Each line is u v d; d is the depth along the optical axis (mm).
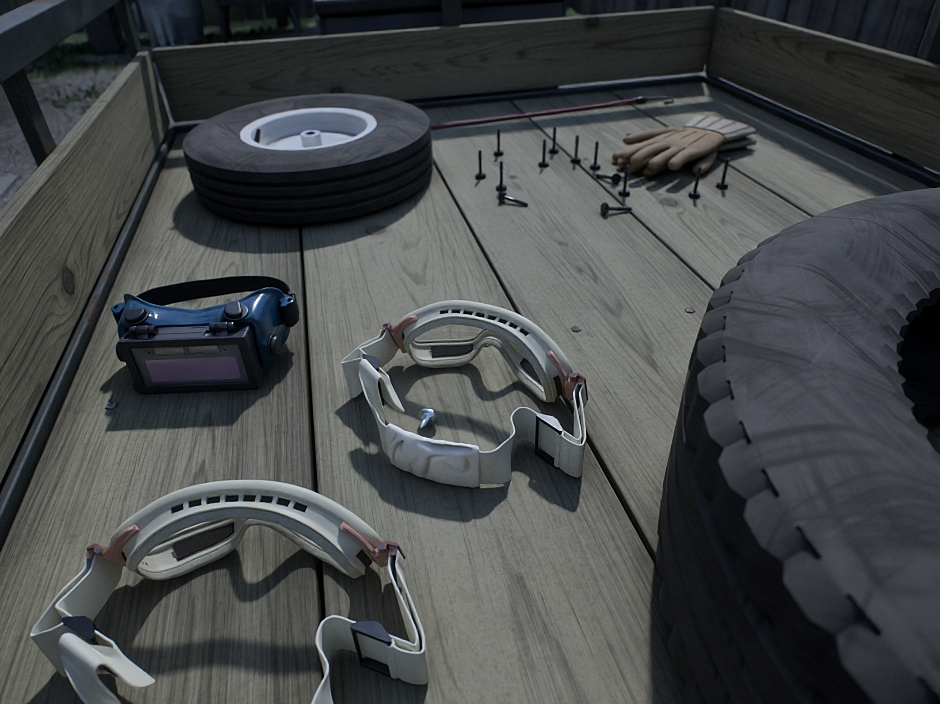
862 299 398
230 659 421
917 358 615
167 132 1310
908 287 423
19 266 612
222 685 407
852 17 2342
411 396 631
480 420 600
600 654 416
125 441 591
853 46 1113
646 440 572
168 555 471
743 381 331
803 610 241
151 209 1023
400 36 1342
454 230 929
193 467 562
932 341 613
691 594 342
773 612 266
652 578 460
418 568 472
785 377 324
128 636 436
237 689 405
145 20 3973
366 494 531
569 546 484
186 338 608
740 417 311
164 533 418
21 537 506
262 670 414
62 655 368
